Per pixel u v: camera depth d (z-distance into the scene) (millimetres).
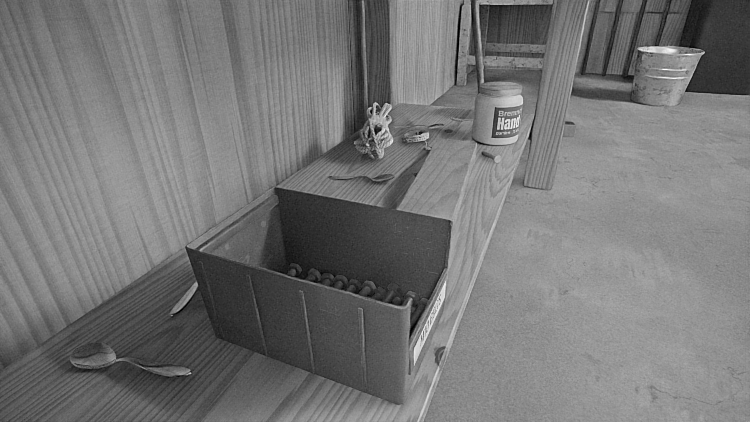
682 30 2415
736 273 864
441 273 477
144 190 696
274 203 520
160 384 417
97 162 615
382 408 388
